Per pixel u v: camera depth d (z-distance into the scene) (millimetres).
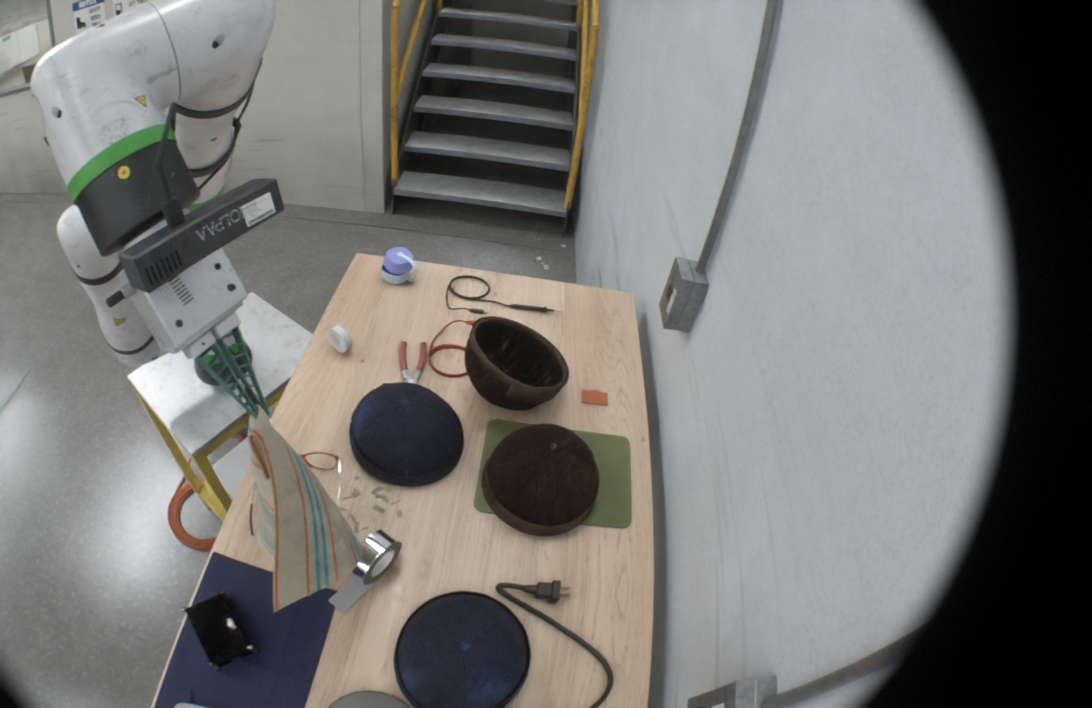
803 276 501
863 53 342
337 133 2813
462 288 1226
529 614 667
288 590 501
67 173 310
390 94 2773
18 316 2309
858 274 385
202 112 446
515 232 3017
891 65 297
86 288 732
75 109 290
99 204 317
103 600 1283
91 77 290
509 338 1020
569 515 755
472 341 902
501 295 1212
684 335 923
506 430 924
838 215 426
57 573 1308
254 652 589
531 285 1245
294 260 2741
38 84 280
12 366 2023
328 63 2534
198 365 1157
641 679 572
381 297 1192
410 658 562
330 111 2726
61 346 2163
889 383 316
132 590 1340
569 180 2791
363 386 993
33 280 2565
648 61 1384
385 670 595
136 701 1037
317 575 535
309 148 2904
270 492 456
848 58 373
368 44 2433
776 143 580
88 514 1524
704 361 799
